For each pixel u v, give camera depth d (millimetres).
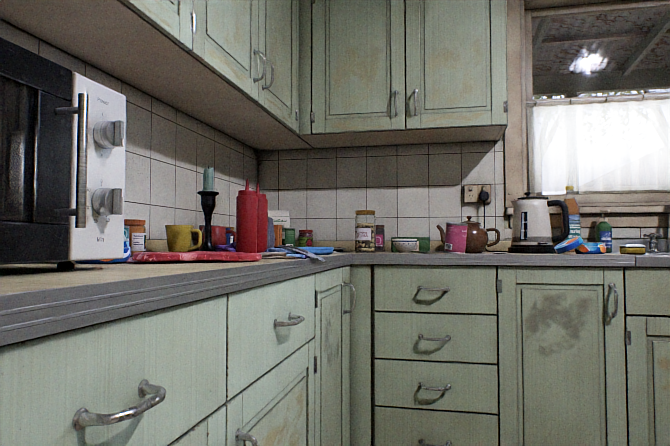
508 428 1646
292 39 2048
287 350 1041
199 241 1444
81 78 658
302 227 2447
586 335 1608
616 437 1576
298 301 1125
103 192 676
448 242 1729
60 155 620
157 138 1614
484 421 1663
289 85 2007
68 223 633
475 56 1992
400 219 2345
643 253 1714
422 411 1708
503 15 1973
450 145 2308
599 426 1589
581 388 1605
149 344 547
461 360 1687
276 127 2006
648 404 1565
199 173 1896
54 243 609
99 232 690
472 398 1674
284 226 2295
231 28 1447
